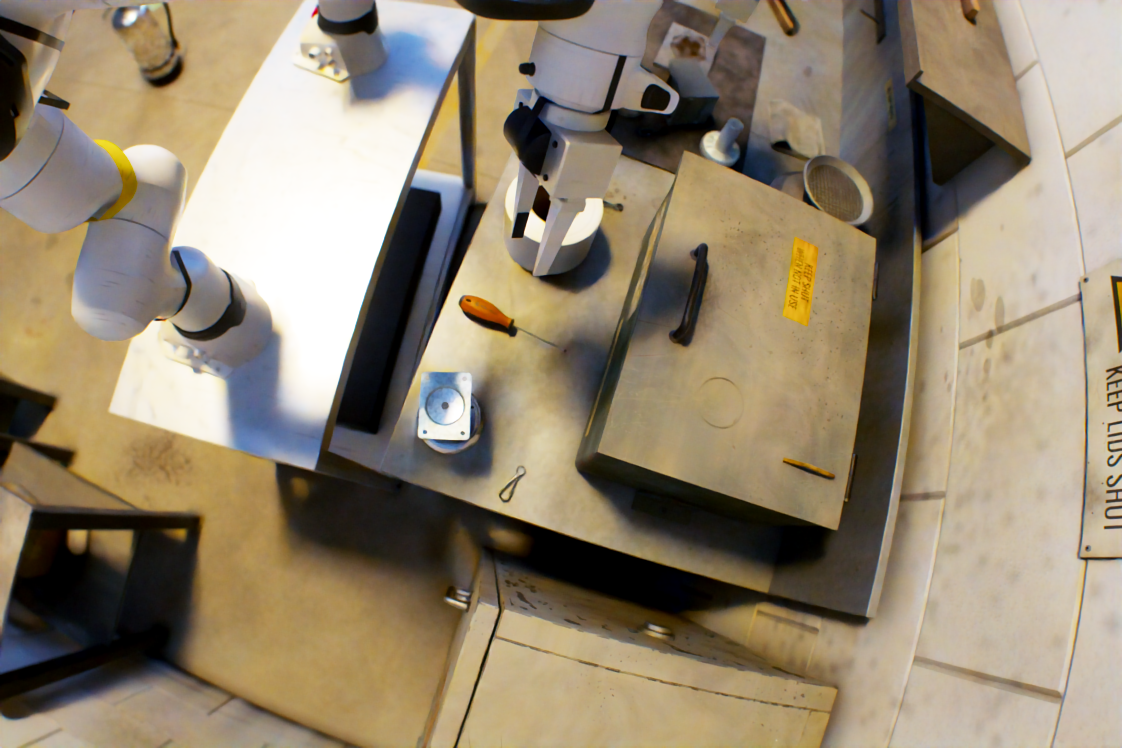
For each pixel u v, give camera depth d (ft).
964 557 1.608
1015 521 1.429
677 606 4.139
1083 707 0.938
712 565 2.700
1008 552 1.416
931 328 2.196
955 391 1.936
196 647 4.734
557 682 1.814
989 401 1.714
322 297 2.885
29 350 5.069
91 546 3.906
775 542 2.770
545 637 1.845
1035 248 1.612
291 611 4.985
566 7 0.993
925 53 1.691
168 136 5.917
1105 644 0.952
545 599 2.468
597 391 2.723
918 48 1.613
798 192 2.801
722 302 2.144
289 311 2.843
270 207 2.961
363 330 4.884
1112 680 0.889
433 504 5.427
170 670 4.478
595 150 1.309
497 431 2.709
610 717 1.807
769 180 3.291
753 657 2.366
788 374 2.116
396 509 5.365
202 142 5.957
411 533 5.334
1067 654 1.058
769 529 2.781
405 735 4.863
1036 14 1.655
